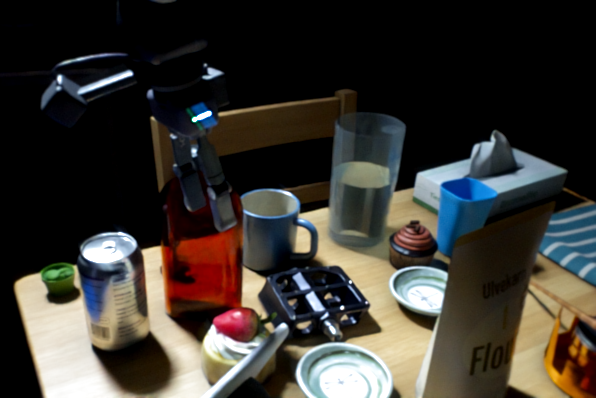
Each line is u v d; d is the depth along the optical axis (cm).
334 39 213.6
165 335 66.7
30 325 67.4
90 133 233.2
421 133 198.8
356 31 196.3
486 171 95.3
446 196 79.1
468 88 195.3
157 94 43.7
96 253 59.1
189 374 61.6
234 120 105.7
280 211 80.9
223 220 49.0
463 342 51.3
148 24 39.1
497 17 185.0
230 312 60.3
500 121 334.3
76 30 212.9
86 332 66.7
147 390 59.5
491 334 51.8
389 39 177.7
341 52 209.3
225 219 49.0
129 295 60.0
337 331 64.9
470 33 185.0
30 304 70.7
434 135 200.9
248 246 76.5
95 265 57.8
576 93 237.3
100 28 216.3
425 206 95.5
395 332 68.7
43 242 211.7
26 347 165.0
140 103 236.9
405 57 182.4
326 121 115.4
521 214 49.6
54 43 185.1
